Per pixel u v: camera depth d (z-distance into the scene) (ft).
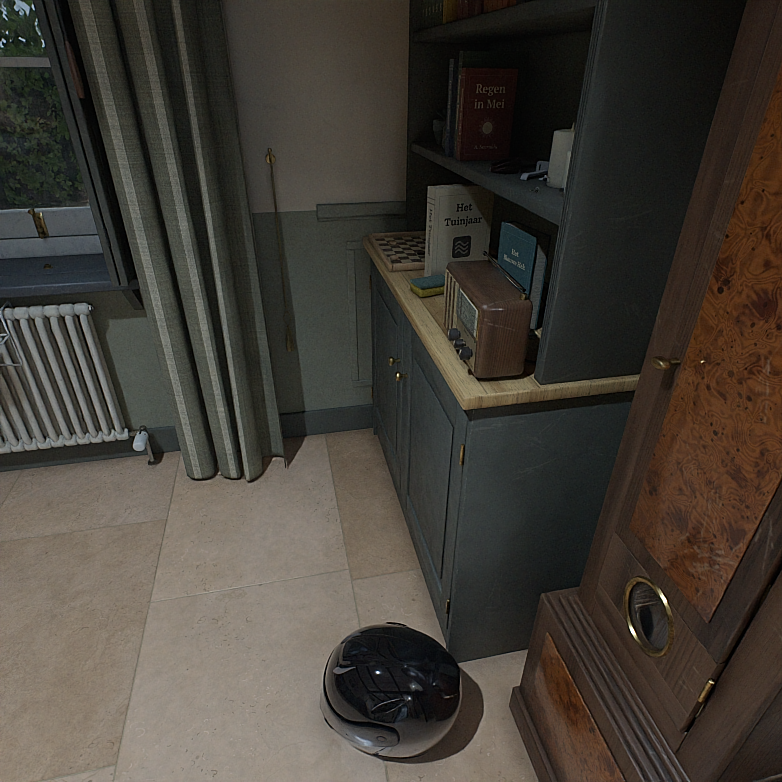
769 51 1.669
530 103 4.673
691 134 2.647
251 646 4.800
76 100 4.465
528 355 3.610
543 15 2.833
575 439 3.562
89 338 5.944
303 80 5.408
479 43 5.337
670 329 2.279
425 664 3.708
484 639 4.559
